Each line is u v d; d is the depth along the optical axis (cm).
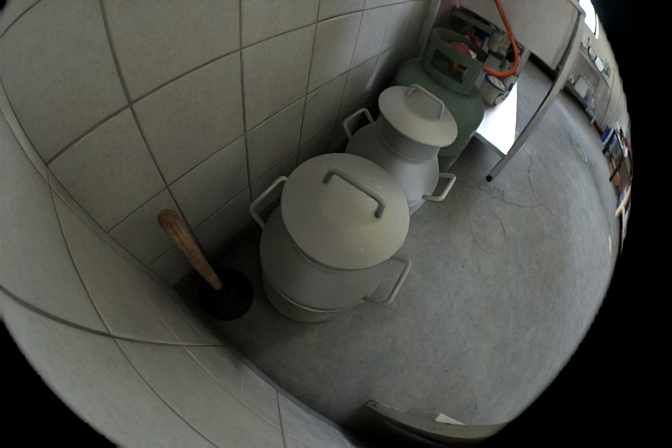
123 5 16.2
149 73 23.1
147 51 21.3
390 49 70.3
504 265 66.5
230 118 37.7
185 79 27.3
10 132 10.1
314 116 58.8
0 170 7.1
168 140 30.6
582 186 96.7
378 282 40.1
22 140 12.6
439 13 90.0
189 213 43.3
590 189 96.5
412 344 52.6
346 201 32.1
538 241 72.2
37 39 10.8
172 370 14.2
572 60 39.7
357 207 31.7
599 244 67.6
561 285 58.0
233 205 54.2
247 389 26.2
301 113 53.4
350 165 36.5
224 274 54.0
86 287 12.4
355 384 46.1
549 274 62.3
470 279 64.0
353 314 57.9
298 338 53.4
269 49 34.9
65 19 12.2
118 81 20.6
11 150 9.7
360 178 34.6
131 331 14.0
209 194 44.9
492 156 98.8
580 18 27.1
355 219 30.7
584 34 136.1
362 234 29.9
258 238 68.8
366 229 30.2
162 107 27.0
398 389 44.6
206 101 32.0
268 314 56.5
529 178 93.4
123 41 18.5
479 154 98.4
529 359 41.3
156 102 25.9
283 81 42.2
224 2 24.4
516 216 79.4
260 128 45.4
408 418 25.2
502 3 52.3
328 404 42.6
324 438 22.4
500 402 32.9
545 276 62.1
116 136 23.9
